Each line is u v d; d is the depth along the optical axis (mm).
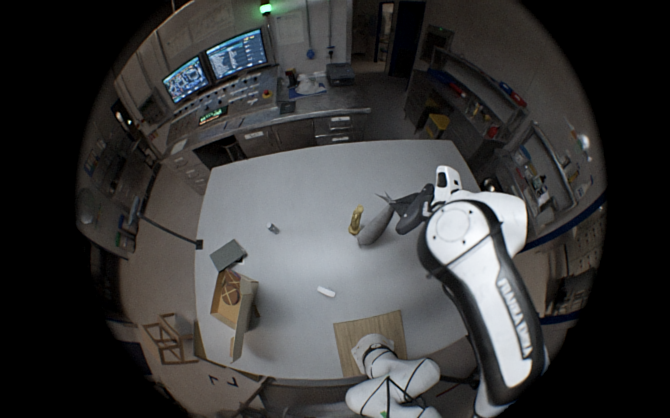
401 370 231
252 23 656
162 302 937
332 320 572
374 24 2785
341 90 1141
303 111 992
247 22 628
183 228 1480
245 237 736
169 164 971
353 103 1038
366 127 2240
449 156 1006
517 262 1241
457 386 582
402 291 627
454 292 104
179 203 1650
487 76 869
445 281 116
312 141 1252
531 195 707
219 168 951
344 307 601
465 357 802
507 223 142
